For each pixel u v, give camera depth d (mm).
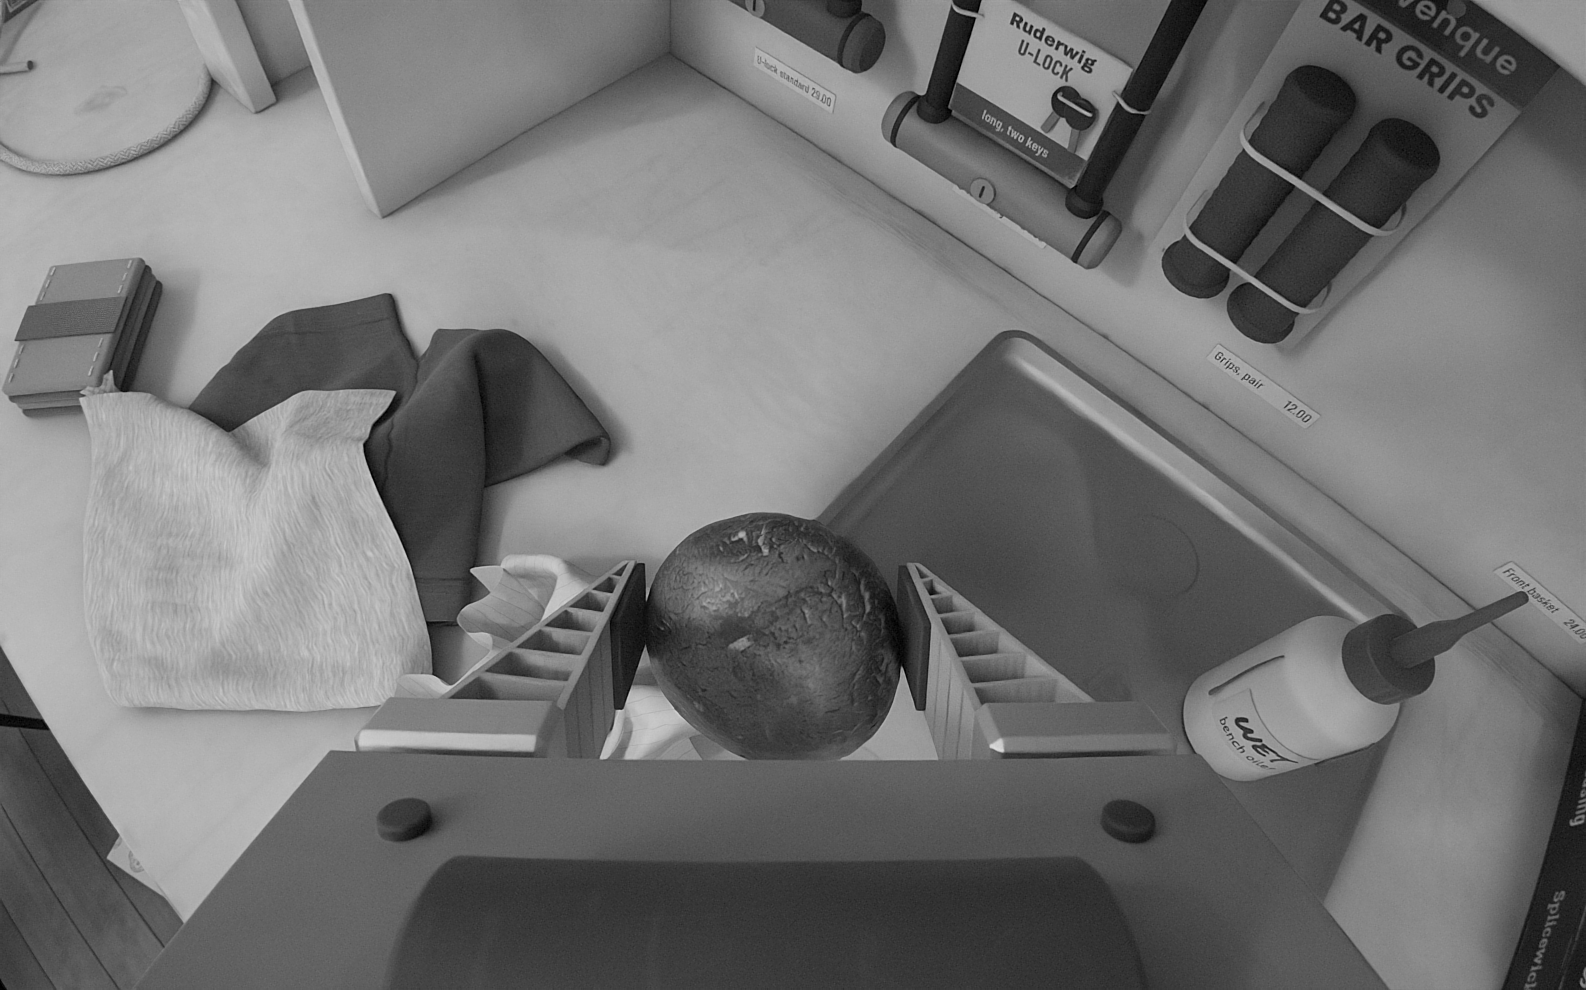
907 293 534
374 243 499
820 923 62
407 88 461
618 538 425
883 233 559
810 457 464
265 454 403
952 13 413
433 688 345
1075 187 442
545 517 425
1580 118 285
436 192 526
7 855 937
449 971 57
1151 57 362
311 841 83
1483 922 378
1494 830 404
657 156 567
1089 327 545
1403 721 430
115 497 383
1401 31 295
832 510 424
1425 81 302
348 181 522
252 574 356
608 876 67
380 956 69
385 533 377
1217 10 363
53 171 491
